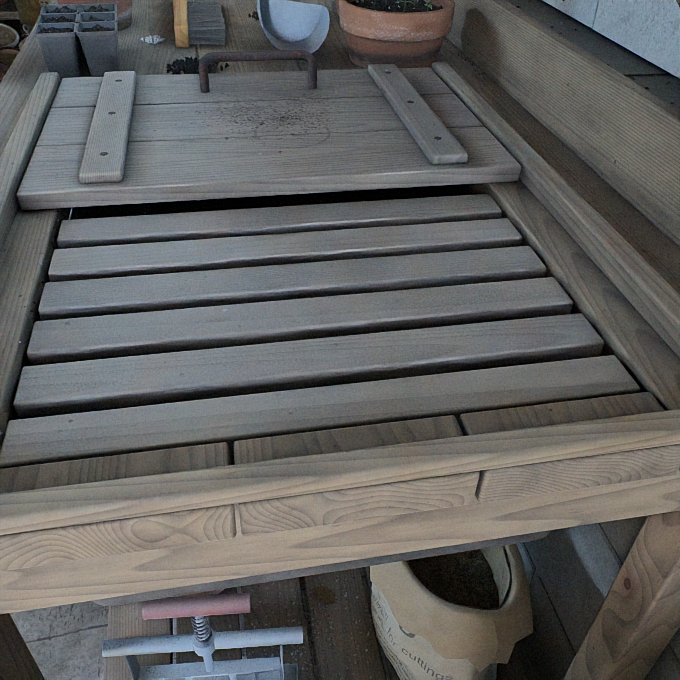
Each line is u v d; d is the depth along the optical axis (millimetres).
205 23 933
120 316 454
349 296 480
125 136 617
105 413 383
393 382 411
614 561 736
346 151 628
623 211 589
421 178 604
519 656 929
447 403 398
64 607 1216
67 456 358
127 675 892
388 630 823
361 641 938
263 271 502
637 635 574
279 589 995
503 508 437
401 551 446
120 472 346
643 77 725
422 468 342
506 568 765
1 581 386
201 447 361
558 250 534
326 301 475
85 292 474
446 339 445
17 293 466
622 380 419
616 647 603
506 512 441
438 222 585
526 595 741
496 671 825
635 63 758
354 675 901
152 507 321
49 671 1127
